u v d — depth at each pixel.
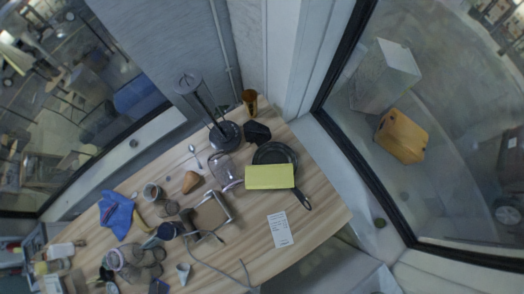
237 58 1.098
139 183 0.709
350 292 0.629
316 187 0.683
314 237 0.614
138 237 0.621
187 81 0.376
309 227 0.629
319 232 0.620
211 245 0.615
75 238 0.597
